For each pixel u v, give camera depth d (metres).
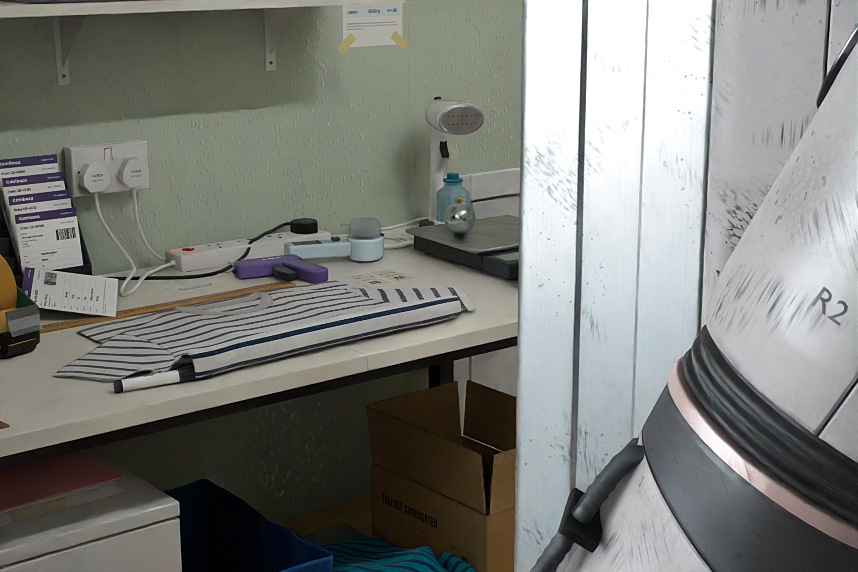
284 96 2.679
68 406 1.785
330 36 2.719
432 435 2.524
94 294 2.228
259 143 2.664
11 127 2.351
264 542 2.298
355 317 2.044
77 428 1.735
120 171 2.445
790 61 0.481
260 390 1.898
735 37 0.488
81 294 2.219
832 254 0.357
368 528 2.778
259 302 2.253
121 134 2.481
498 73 3.009
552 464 0.650
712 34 0.571
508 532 2.505
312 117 2.729
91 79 2.425
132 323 2.149
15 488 1.935
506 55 3.013
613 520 0.414
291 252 2.530
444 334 2.107
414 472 2.603
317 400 2.870
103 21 2.418
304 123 2.720
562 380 0.638
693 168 0.587
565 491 0.650
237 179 2.649
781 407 0.368
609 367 0.628
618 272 0.616
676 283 0.602
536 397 0.646
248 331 2.076
